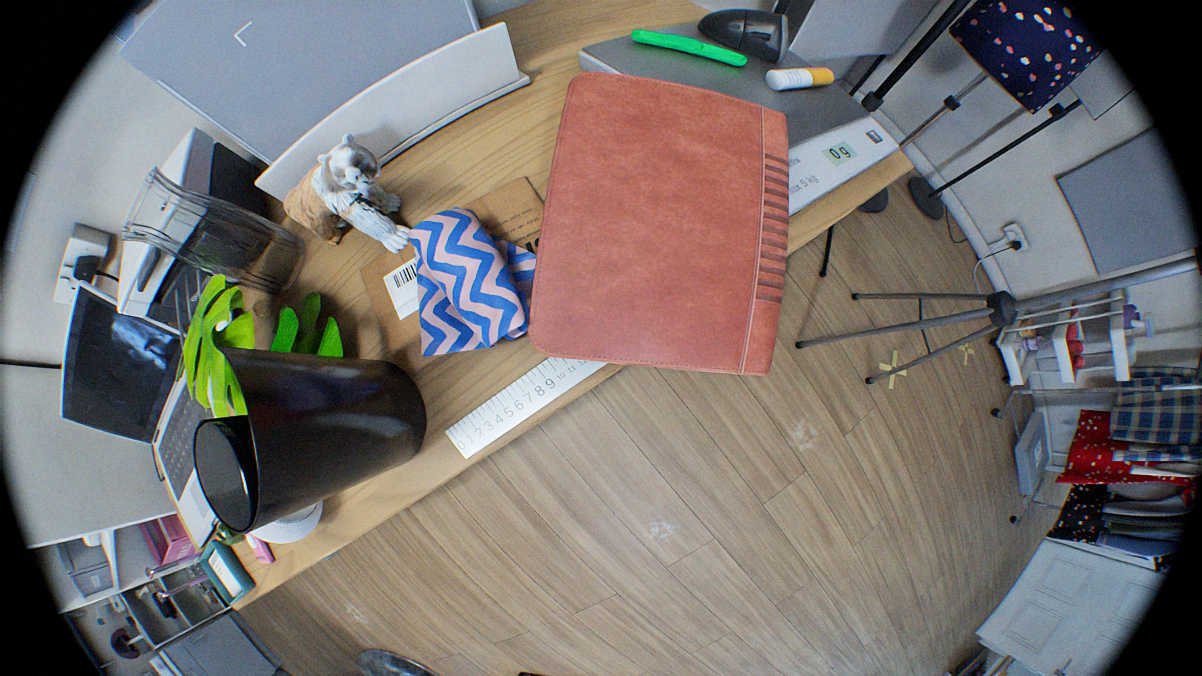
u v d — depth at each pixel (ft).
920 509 3.140
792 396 3.267
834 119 0.809
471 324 0.734
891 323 3.326
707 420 3.253
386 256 0.873
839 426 3.240
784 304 3.338
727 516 3.177
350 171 0.536
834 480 3.194
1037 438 2.624
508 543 3.158
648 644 3.046
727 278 0.732
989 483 3.135
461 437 0.841
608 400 3.269
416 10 0.444
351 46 0.440
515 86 0.908
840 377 3.280
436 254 0.711
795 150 0.811
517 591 3.111
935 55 1.627
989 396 3.247
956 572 3.014
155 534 1.176
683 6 0.998
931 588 3.010
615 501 3.195
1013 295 3.044
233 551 0.799
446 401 0.856
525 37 0.968
